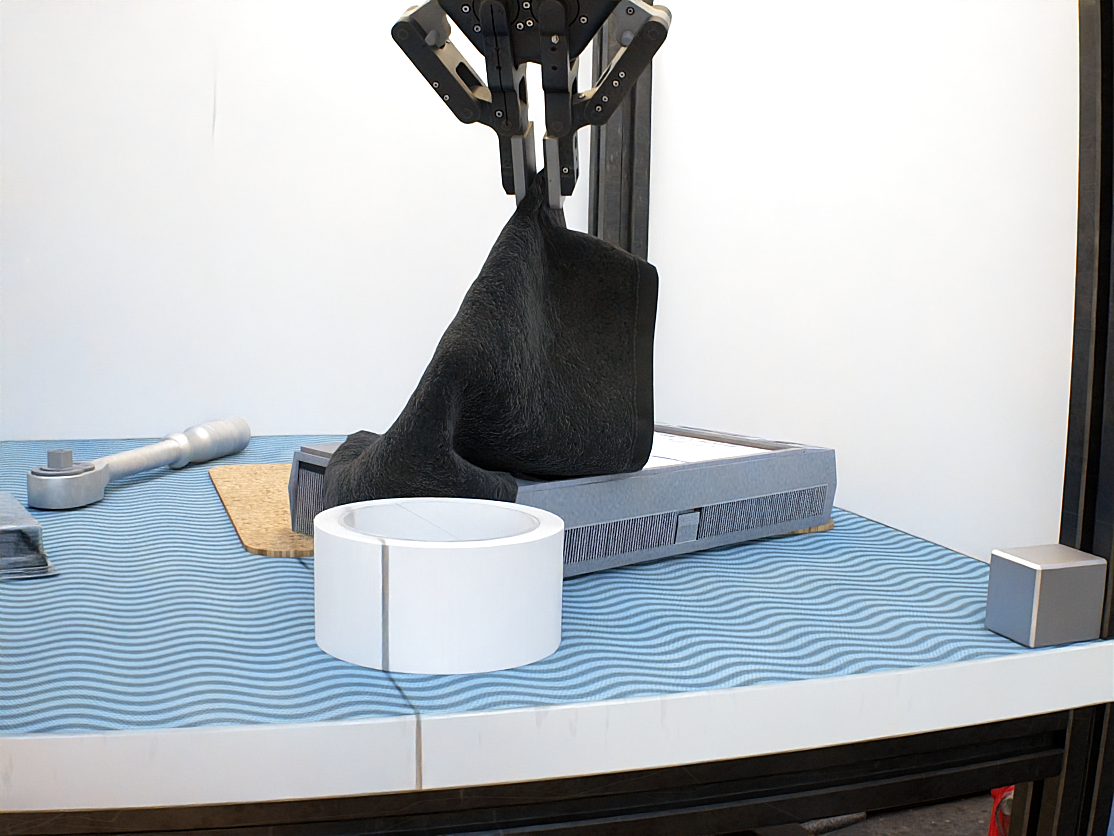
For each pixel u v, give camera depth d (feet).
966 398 2.421
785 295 3.067
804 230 2.976
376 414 3.757
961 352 2.433
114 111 3.433
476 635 1.709
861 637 1.906
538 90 3.788
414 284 3.746
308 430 3.703
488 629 1.715
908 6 2.546
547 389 2.129
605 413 2.176
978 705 1.811
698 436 2.756
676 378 3.645
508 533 1.939
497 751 1.595
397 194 3.701
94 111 3.416
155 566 2.199
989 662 1.808
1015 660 1.822
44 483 2.574
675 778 1.712
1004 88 2.275
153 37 3.439
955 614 2.029
